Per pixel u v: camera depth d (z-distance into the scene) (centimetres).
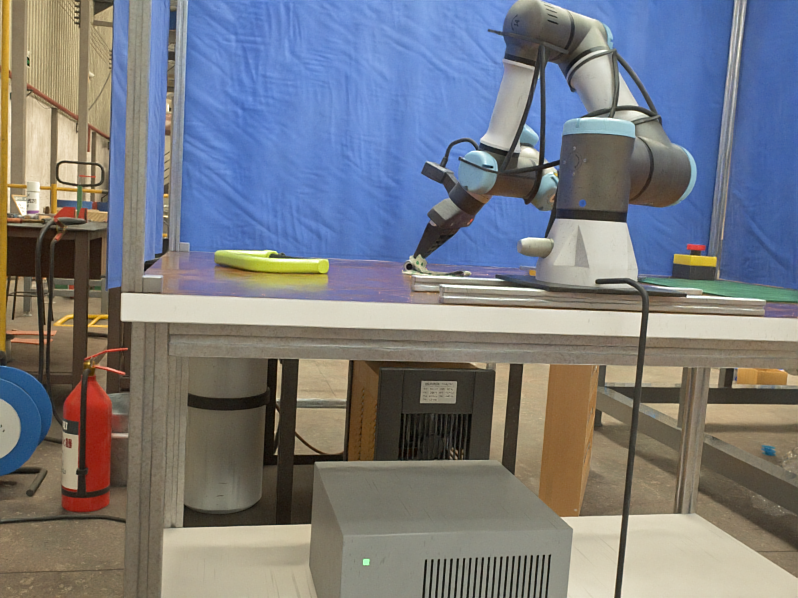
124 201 78.3
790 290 153.1
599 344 93.3
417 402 187.8
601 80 109.0
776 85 169.7
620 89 108.3
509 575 119.0
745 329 96.5
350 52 163.4
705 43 180.8
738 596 146.0
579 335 92.5
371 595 114.2
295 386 180.5
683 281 160.7
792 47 165.4
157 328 81.4
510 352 90.8
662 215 184.4
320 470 140.3
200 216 160.5
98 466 223.5
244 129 160.7
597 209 95.0
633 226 182.5
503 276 104.0
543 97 105.2
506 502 130.1
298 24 159.9
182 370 157.3
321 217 166.2
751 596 146.3
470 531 116.8
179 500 160.2
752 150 176.1
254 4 158.0
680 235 184.8
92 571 187.9
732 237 182.8
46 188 851.3
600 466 298.6
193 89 157.0
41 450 275.2
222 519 196.8
